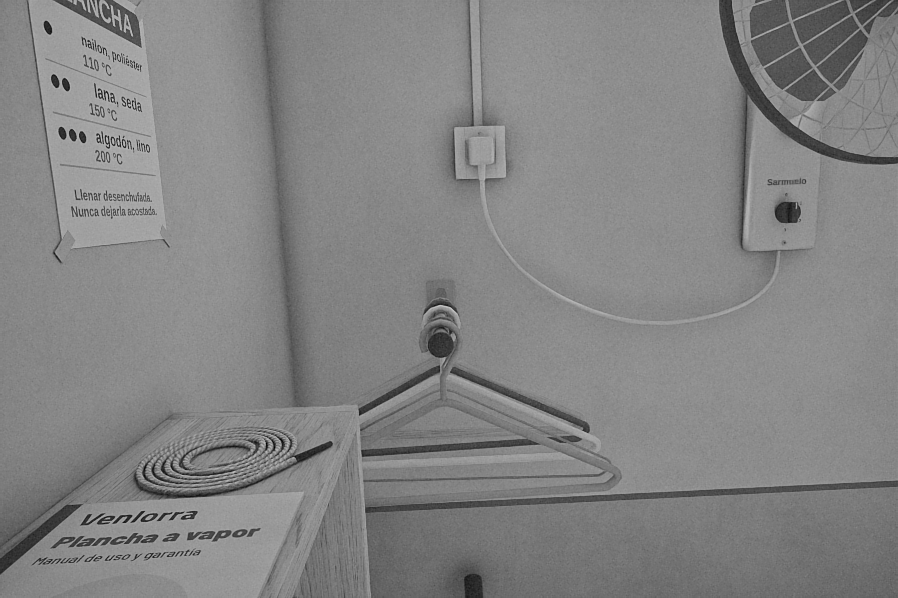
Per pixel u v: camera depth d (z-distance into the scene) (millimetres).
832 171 936
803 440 1005
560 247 944
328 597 549
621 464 1003
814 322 974
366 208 927
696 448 1002
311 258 937
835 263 959
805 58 677
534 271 949
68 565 298
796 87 680
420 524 1011
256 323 783
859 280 965
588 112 913
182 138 580
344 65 893
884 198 945
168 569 291
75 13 413
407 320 956
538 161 922
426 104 905
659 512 1019
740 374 984
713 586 1043
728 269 956
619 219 940
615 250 947
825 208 945
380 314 953
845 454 1011
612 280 954
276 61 890
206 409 610
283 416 515
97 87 436
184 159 582
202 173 625
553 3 887
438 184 924
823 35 675
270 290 853
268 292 843
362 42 889
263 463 411
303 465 413
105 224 439
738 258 954
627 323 966
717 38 901
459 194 927
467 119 910
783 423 999
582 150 922
